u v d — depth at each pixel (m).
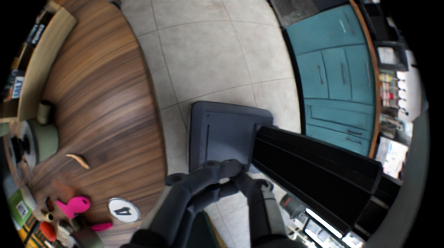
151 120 0.114
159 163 0.127
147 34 0.583
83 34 0.051
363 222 0.119
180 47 0.690
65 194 0.085
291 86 1.053
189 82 0.781
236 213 1.255
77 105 0.078
